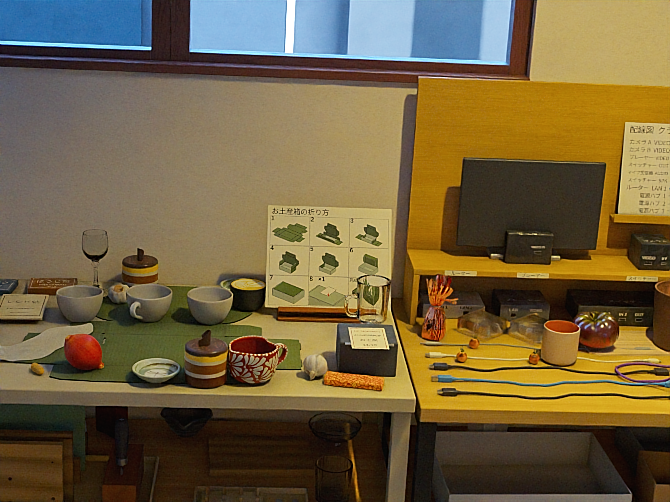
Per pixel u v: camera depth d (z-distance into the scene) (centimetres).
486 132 291.5
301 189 298.0
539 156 294.0
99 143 291.9
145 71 286.0
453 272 285.9
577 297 298.8
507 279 303.2
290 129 293.3
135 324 275.0
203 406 243.9
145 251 300.7
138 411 313.8
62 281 295.0
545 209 291.7
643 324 295.7
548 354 270.0
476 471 288.8
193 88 289.1
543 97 289.6
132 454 273.3
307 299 284.9
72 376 246.7
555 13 288.1
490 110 289.9
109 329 271.5
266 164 295.6
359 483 281.3
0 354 255.2
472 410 247.3
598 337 275.4
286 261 286.1
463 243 293.3
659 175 295.1
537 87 288.8
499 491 280.1
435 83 287.2
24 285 296.2
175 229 299.4
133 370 245.3
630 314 294.7
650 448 304.7
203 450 292.9
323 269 286.3
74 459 272.4
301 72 288.0
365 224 288.9
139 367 248.9
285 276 285.4
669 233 301.7
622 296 301.2
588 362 273.1
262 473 282.0
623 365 271.6
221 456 287.0
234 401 243.9
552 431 312.1
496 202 290.5
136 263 291.7
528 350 278.1
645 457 280.0
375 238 288.5
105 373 248.9
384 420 311.9
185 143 293.0
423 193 295.3
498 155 293.3
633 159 294.0
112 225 298.3
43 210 296.2
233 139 293.3
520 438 290.8
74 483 273.7
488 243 293.6
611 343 276.8
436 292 282.8
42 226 297.4
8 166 292.4
